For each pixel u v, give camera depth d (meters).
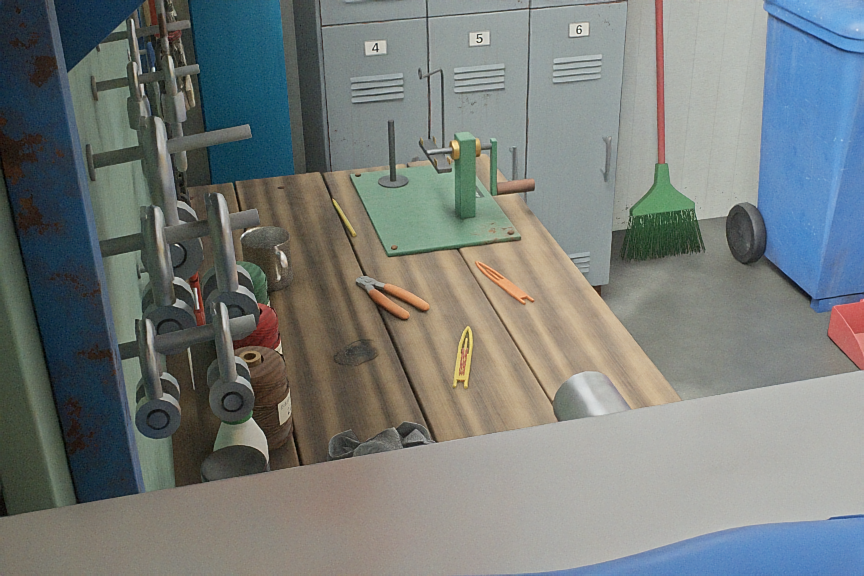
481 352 1.595
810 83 3.044
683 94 3.612
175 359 1.590
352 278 1.798
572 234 3.186
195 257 0.749
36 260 0.394
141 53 1.769
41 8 0.354
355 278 1.798
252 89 2.569
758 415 0.276
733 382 2.972
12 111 0.367
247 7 2.476
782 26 3.128
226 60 2.521
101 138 0.891
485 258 1.854
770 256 3.469
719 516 0.243
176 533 0.241
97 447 0.438
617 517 0.243
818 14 2.914
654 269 3.548
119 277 0.874
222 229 0.609
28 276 0.397
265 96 2.585
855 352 3.013
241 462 1.047
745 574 0.204
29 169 0.378
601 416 0.277
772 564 0.205
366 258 1.861
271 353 1.370
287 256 1.757
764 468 0.258
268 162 2.665
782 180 3.301
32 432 0.382
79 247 0.396
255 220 0.632
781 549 0.207
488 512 0.246
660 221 3.829
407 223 1.960
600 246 3.231
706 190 3.816
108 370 0.423
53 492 0.396
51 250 0.394
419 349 1.604
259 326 1.437
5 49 0.358
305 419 1.454
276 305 1.723
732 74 3.624
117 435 0.438
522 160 3.029
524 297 1.728
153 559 0.234
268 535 0.240
